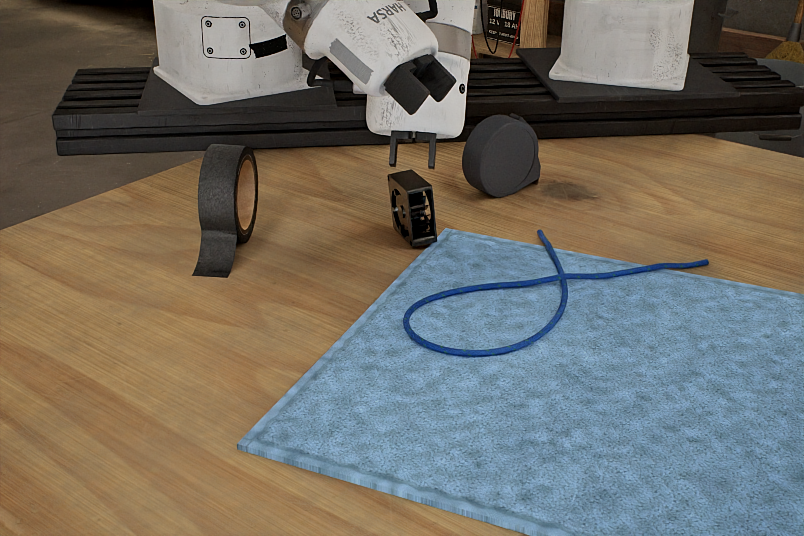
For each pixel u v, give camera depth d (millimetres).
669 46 976
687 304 681
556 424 558
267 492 510
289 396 579
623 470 522
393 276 722
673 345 633
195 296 693
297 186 871
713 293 695
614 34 965
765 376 603
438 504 499
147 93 948
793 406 575
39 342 637
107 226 794
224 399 583
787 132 2919
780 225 807
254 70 931
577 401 578
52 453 537
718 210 833
